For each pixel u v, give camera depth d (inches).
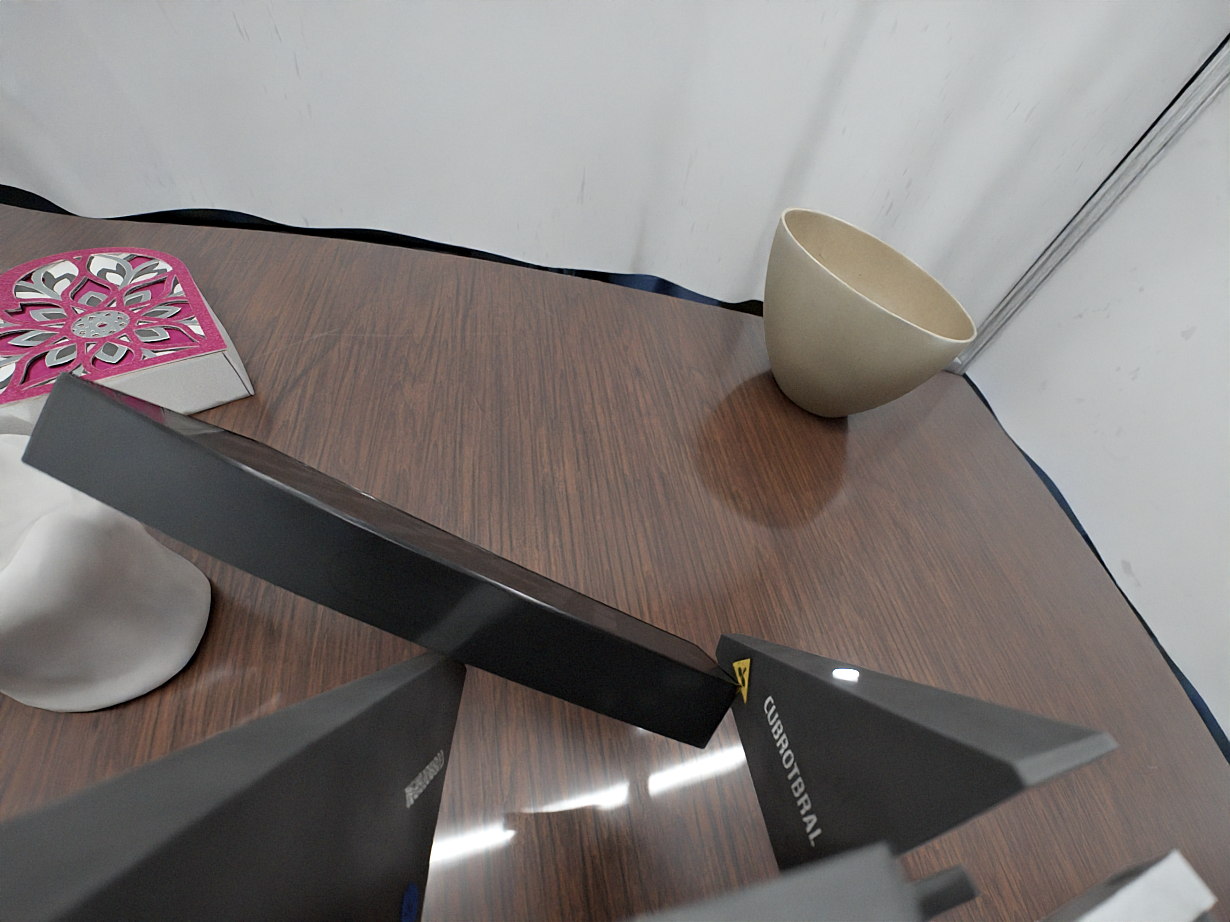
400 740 2.58
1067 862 9.29
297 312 8.86
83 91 6.56
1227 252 13.04
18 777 3.83
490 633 3.42
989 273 19.38
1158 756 12.70
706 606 9.16
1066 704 12.16
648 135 11.48
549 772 6.49
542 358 11.14
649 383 12.28
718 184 13.16
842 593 10.91
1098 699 12.92
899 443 16.17
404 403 8.80
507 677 3.50
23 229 6.96
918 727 2.04
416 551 3.19
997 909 8.06
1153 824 11.04
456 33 8.16
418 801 2.80
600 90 10.02
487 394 9.81
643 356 12.85
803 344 11.65
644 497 10.04
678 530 9.92
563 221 12.51
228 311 8.15
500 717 6.61
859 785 2.48
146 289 6.48
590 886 5.93
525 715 6.77
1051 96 12.39
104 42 6.35
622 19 8.87
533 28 8.40
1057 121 13.46
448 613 3.30
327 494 3.54
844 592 10.96
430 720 3.13
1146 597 16.84
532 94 9.53
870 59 11.25
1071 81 12.09
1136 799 11.28
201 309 6.72
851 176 13.89
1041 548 16.42
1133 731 12.82
